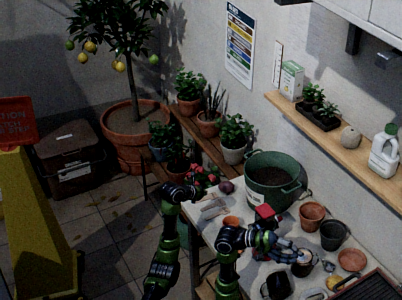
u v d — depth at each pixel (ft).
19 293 6.847
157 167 9.151
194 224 6.458
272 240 4.840
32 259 6.766
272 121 7.854
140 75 11.187
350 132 5.719
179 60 10.405
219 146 8.748
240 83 8.417
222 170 8.168
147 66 11.218
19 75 9.123
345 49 5.872
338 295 5.468
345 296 5.504
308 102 6.298
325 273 6.098
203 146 8.651
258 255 4.691
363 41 5.767
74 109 10.326
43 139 9.198
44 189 9.711
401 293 5.682
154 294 5.201
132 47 8.721
